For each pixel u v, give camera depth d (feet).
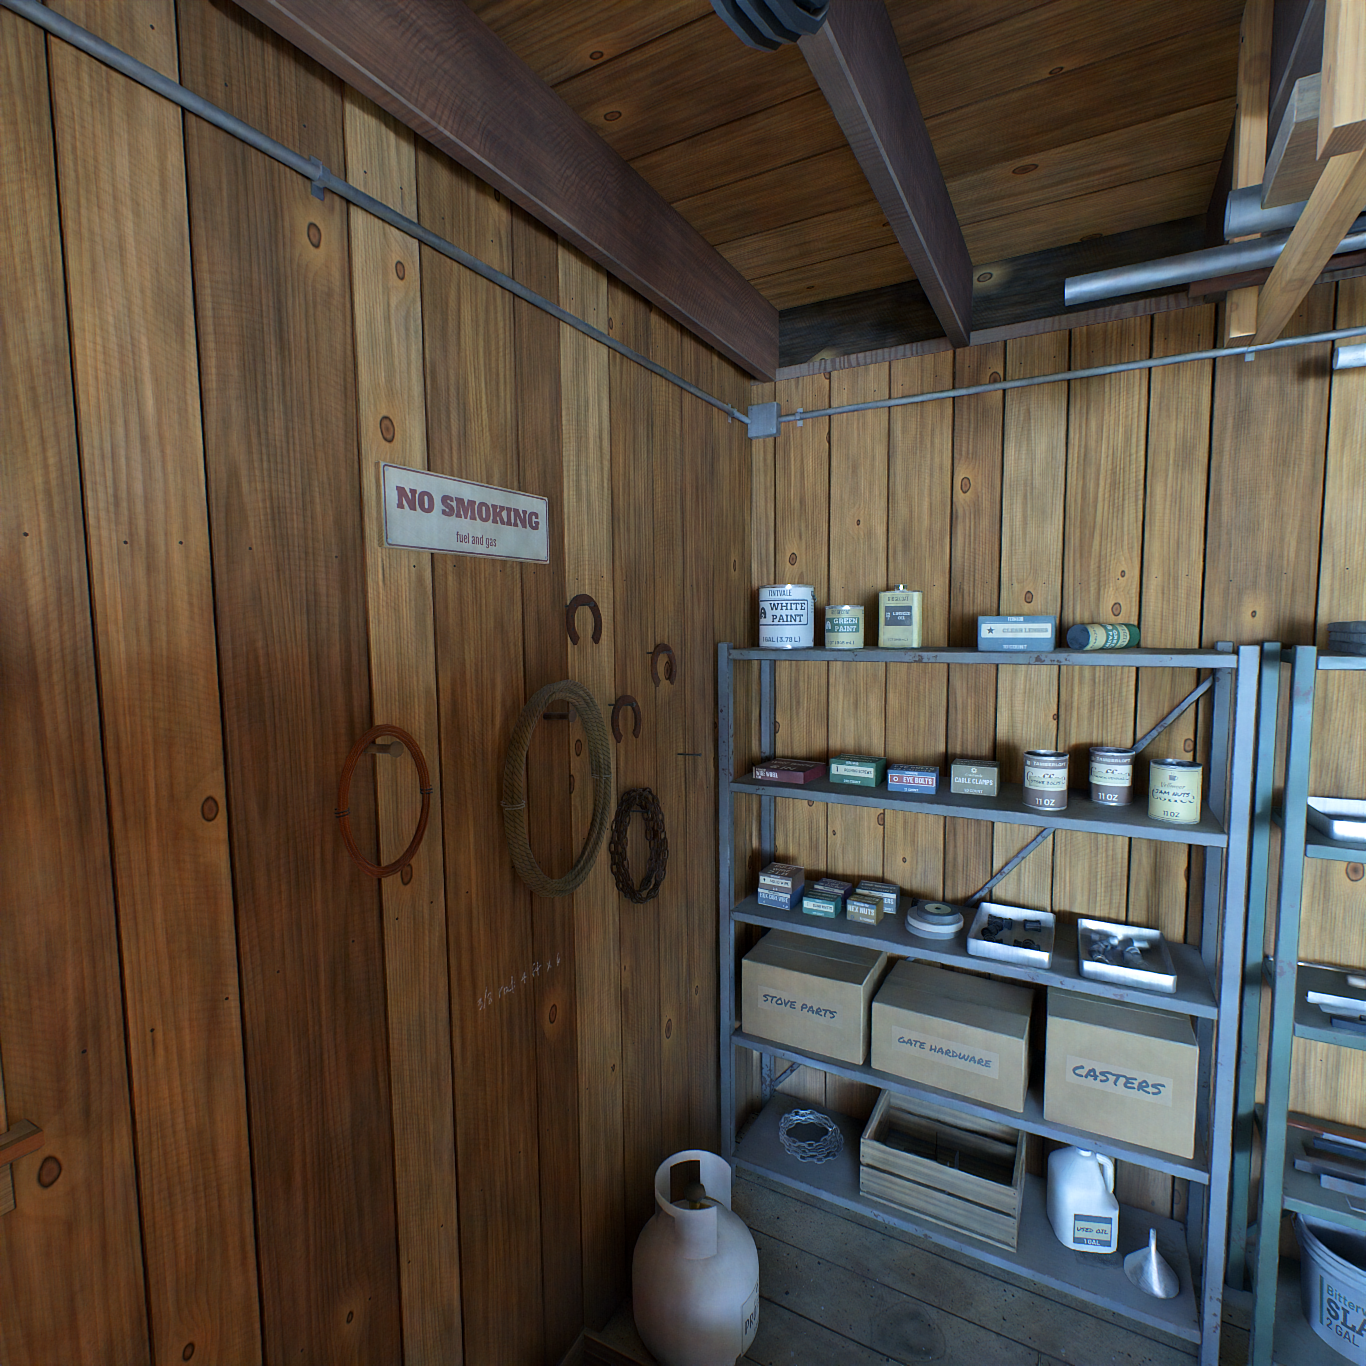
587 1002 5.781
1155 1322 5.761
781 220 6.168
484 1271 4.858
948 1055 6.475
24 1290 2.716
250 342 3.326
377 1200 4.088
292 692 3.555
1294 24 3.373
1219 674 6.098
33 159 2.633
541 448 5.090
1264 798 6.018
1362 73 2.252
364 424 3.856
